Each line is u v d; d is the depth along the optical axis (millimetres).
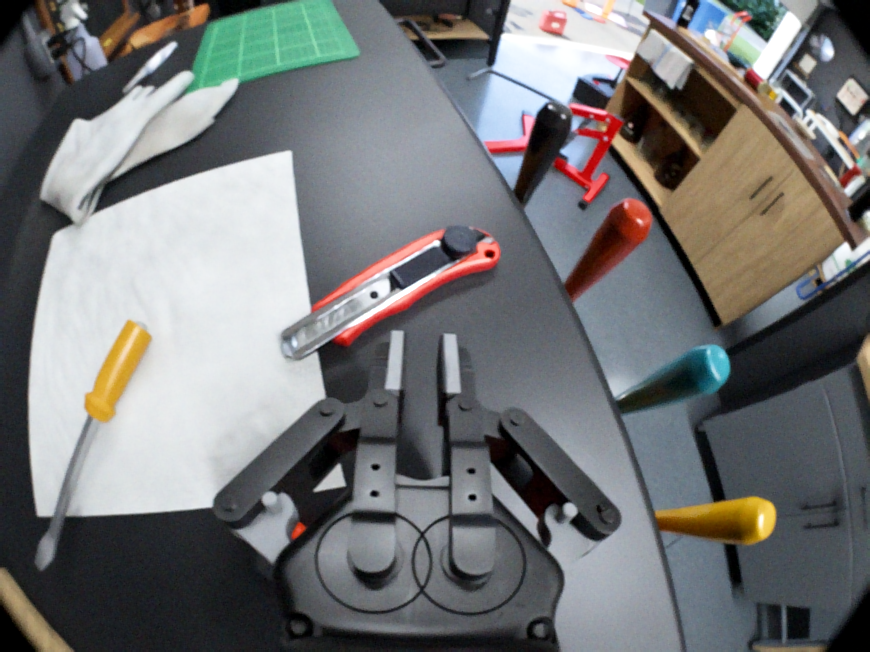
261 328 219
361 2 455
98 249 226
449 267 238
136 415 184
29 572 109
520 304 246
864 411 493
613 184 1832
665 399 240
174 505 167
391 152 292
